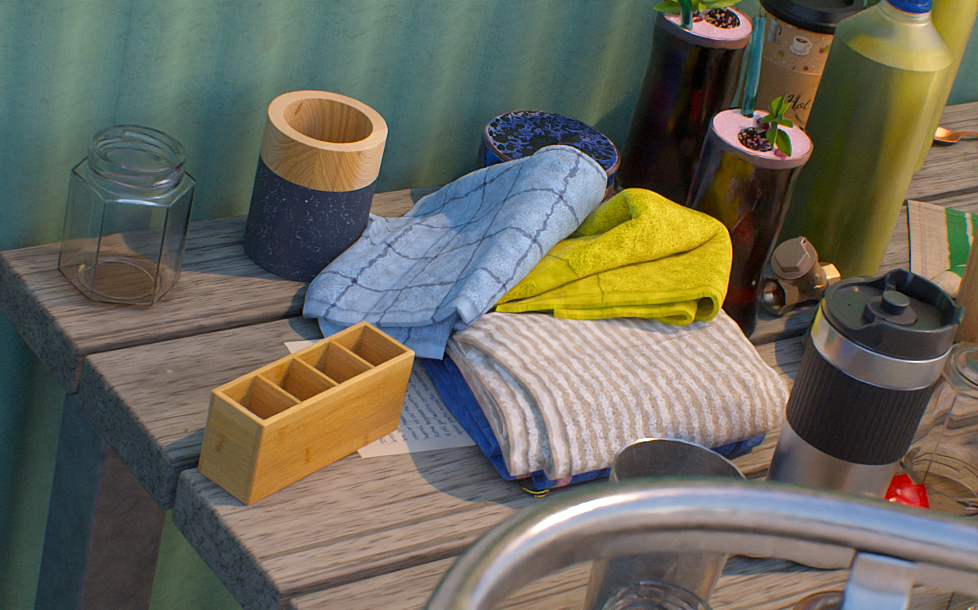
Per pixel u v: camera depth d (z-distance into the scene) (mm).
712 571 1346
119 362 1549
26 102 1602
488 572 809
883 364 1433
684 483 873
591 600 1376
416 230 1685
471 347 1559
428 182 1863
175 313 1608
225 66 1683
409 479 1508
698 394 1541
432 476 1516
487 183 1698
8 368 1713
